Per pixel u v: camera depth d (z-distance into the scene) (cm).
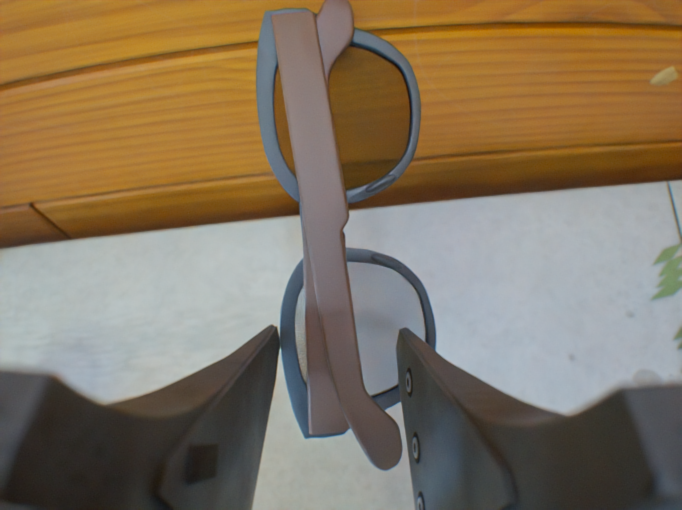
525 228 26.1
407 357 12.7
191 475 6.6
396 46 18.9
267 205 29.8
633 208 26.4
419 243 26.0
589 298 24.1
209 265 26.0
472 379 9.4
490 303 24.3
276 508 20.4
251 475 11.3
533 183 30.2
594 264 25.0
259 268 25.8
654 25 18.4
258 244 26.4
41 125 20.6
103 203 27.5
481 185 29.9
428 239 26.1
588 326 23.4
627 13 17.5
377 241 26.2
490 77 20.9
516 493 5.5
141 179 25.7
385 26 17.9
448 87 21.4
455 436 8.0
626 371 22.2
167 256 26.4
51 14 15.4
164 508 5.9
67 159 23.2
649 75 21.0
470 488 7.0
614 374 22.2
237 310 24.8
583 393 21.9
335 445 21.6
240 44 18.4
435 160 27.0
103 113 20.6
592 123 24.5
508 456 5.8
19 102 19.1
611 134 25.6
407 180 28.6
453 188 30.0
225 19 16.8
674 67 20.5
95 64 18.0
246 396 10.3
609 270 24.8
